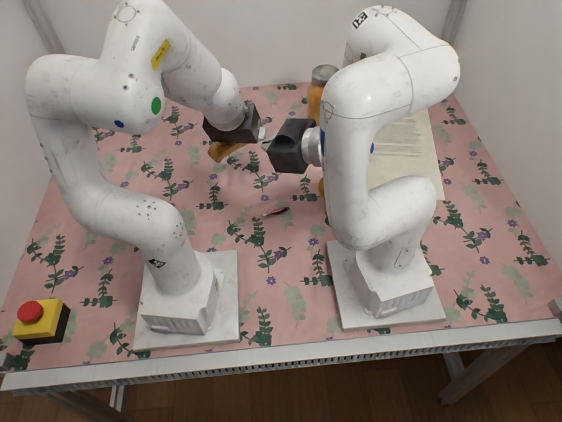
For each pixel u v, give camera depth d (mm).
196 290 715
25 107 952
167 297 708
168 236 578
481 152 1040
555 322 755
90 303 809
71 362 736
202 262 753
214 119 711
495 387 1430
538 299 782
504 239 871
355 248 568
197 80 559
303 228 908
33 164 964
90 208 582
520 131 900
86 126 544
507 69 927
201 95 596
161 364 731
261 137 825
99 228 588
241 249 878
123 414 1238
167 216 573
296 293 807
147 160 1064
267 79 1240
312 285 817
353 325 743
